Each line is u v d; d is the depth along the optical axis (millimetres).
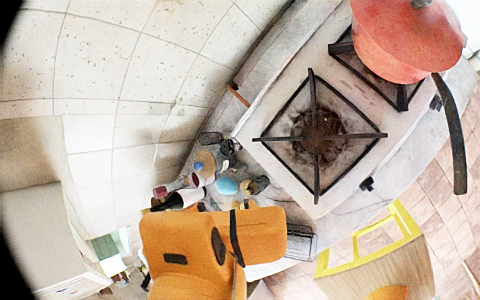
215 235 101
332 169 304
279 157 346
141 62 226
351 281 340
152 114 338
